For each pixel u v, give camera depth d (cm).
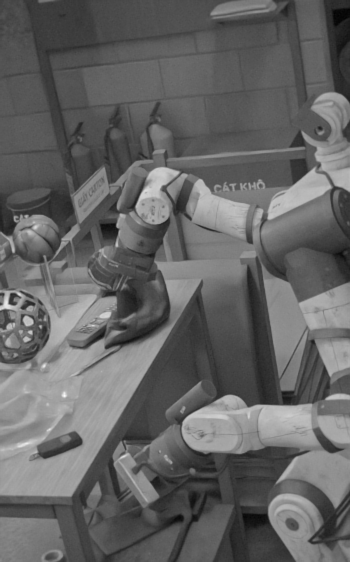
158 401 278.5
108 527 265.6
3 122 553.9
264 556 288.7
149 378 216.3
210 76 513.0
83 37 519.7
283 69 501.7
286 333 313.2
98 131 541.5
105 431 194.4
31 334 231.3
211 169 494.3
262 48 500.2
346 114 178.2
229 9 468.9
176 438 179.1
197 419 173.9
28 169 562.2
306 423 166.2
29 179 564.3
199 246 366.1
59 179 559.2
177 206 217.9
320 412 160.9
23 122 550.7
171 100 523.8
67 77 533.4
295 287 162.3
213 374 258.2
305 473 207.2
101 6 510.6
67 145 547.6
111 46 520.0
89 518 275.7
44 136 550.8
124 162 525.2
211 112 520.5
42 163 557.9
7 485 183.5
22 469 187.4
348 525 215.0
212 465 298.1
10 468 188.4
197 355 255.8
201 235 363.8
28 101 544.9
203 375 257.8
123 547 262.7
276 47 498.2
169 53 513.7
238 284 255.8
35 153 556.7
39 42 527.1
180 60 513.7
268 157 340.2
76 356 224.7
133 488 179.6
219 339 265.0
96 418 199.3
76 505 180.4
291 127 507.4
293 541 209.7
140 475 179.9
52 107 539.4
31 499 179.8
